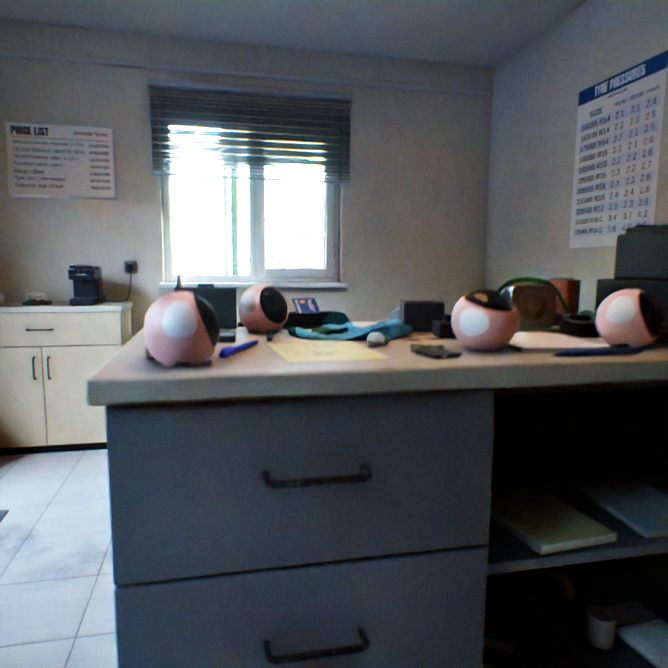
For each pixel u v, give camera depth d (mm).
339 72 3583
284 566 701
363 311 3824
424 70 3702
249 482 676
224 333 951
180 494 659
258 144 3500
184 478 658
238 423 663
